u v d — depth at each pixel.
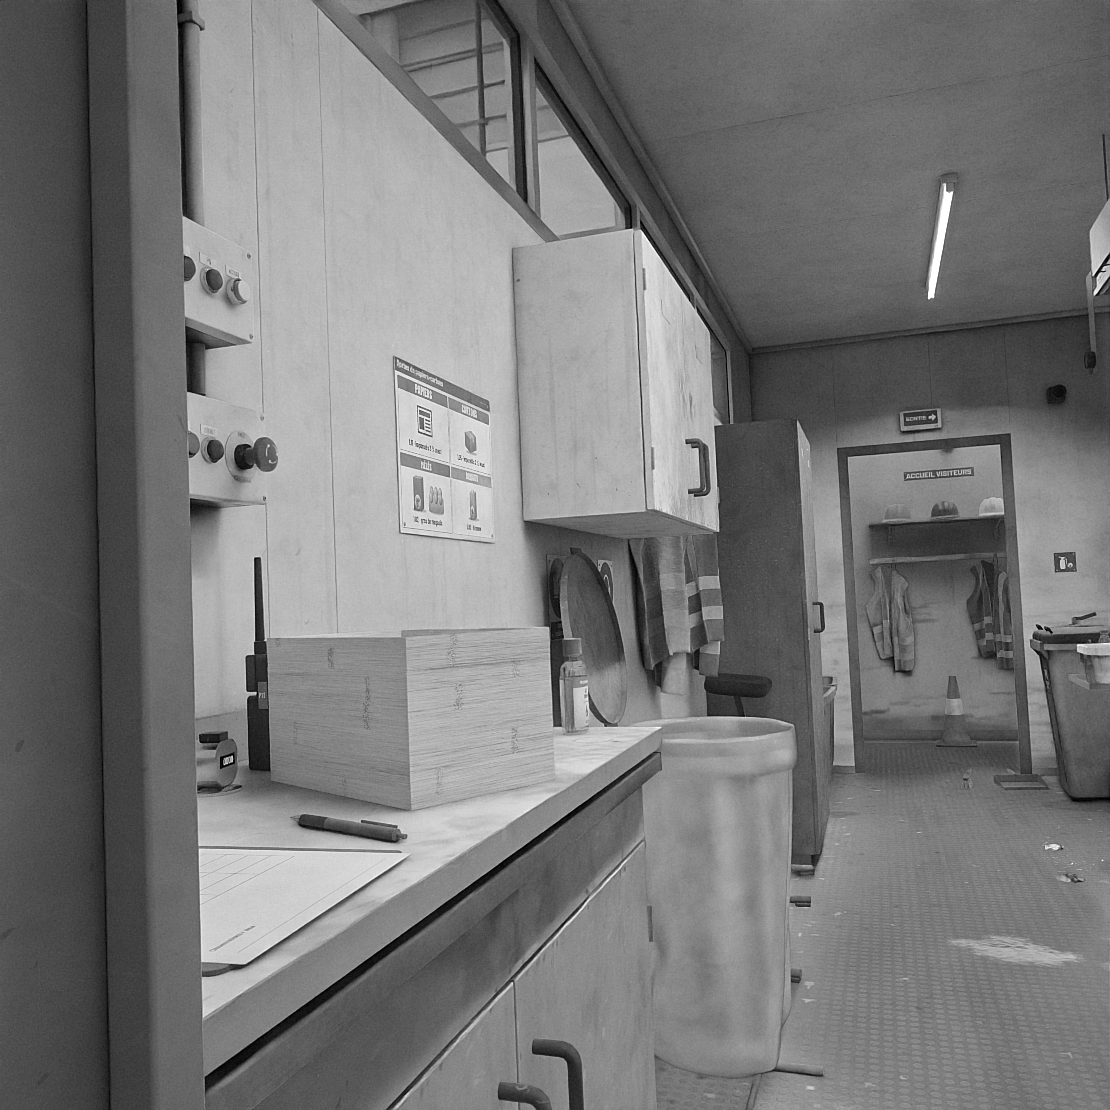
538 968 0.910
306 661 0.977
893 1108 2.213
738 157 3.659
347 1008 0.539
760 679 4.037
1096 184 4.052
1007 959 3.058
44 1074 0.199
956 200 4.157
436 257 1.828
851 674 6.290
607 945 1.128
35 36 0.212
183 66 1.156
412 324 1.715
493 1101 0.795
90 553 0.218
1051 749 5.919
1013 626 6.001
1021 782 5.725
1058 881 3.827
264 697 1.088
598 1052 1.073
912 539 7.521
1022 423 6.024
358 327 1.532
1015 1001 2.750
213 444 1.058
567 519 2.228
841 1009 2.746
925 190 4.038
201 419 1.060
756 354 6.545
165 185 0.229
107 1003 0.216
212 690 1.152
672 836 3.494
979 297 5.583
